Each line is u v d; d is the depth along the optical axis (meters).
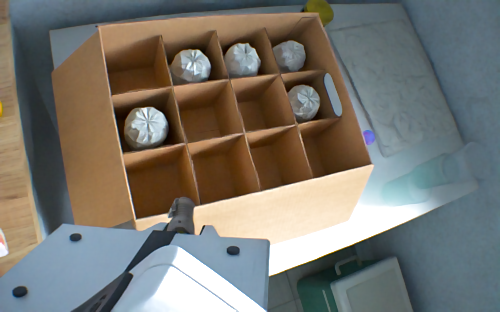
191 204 0.294
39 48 0.819
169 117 0.713
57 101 0.663
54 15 0.729
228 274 0.157
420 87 1.009
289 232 0.716
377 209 0.860
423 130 0.966
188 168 0.639
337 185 0.677
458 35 0.978
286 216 0.675
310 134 0.817
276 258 0.754
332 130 0.784
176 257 0.067
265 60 0.765
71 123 0.632
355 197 0.732
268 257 0.173
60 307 0.129
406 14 1.093
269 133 0.711
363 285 1.236
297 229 0.721
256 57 0.732
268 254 0.176
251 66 0.722
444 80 1.064
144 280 0.061
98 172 0.582
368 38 0.997
